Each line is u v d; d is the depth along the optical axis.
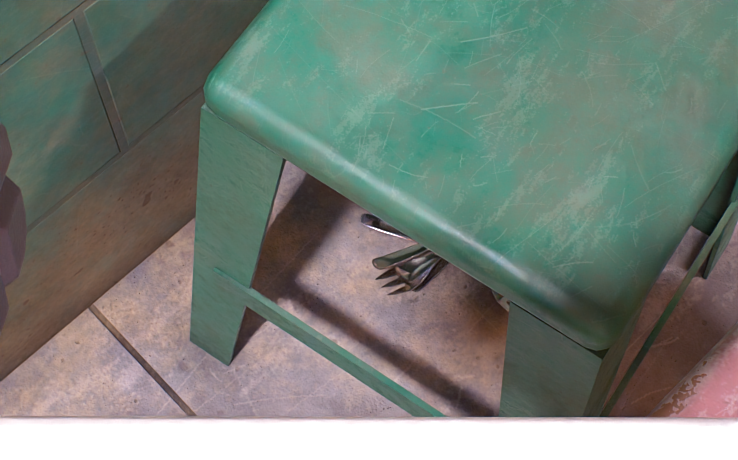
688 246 1.220
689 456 0.086
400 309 1.192
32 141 0.915
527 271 0.727
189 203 1.191
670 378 1.171
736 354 0.428
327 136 0.756
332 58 0.775
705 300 1.200
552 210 0.740
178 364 1.170
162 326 1.183
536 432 0.088
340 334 1.182
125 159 1.038
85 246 1.095
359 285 1.200
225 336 1.108
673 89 0.771
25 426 0.089
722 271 1.211
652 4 0.792
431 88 0.769
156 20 0.923
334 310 1.191
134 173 1.067
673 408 0.422
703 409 0.420
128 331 1.181
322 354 1.001
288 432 0.088
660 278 1.207
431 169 0.749
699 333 1.188
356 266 1.207
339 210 1.228
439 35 0.782
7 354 1.132
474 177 0.747
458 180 0.746
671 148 0.756
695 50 0.781
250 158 0.810
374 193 0.748
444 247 0.741
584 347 0.741
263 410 1.155
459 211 0.739
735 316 1.194
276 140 0.764
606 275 0.726
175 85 1.012
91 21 0.863
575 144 0.756
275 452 0.086
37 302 1.103
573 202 0.742
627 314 0.723
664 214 0.740
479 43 0.781
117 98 0.960
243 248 0.931
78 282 1.135
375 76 0.771
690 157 0.754
